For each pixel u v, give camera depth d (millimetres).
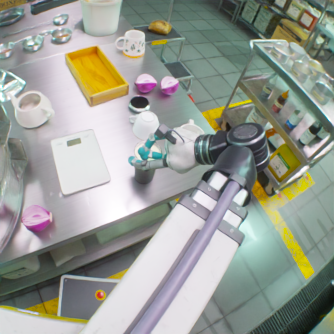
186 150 447
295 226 1592
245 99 2212
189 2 3335
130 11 2856
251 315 1239
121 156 728
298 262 1451
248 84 1552
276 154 1490
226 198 268
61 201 624
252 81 1581
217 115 2026
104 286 1004
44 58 922
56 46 977
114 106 828
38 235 566
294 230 1574
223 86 2256
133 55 981
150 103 862
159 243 260
